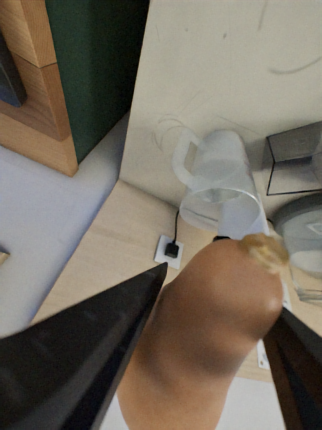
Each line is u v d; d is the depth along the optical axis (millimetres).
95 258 320
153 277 59
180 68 193
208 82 198
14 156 360
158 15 161
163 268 69
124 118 607
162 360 53
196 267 51
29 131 289
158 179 390
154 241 399
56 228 333
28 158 372
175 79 204
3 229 293
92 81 316
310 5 134
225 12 149
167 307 58
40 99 225
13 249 286
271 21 146
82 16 225
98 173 441
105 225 361
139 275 59
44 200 347
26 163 365
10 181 334
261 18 146
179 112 239
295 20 142
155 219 431
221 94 205
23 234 303
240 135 244
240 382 359
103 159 471
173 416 50
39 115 250
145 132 284
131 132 292
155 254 379
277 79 179
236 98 205
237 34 158
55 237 324
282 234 398
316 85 175
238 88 195
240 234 278
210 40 167
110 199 397
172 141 286
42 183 361
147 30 173
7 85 215
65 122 278
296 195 318
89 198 396
